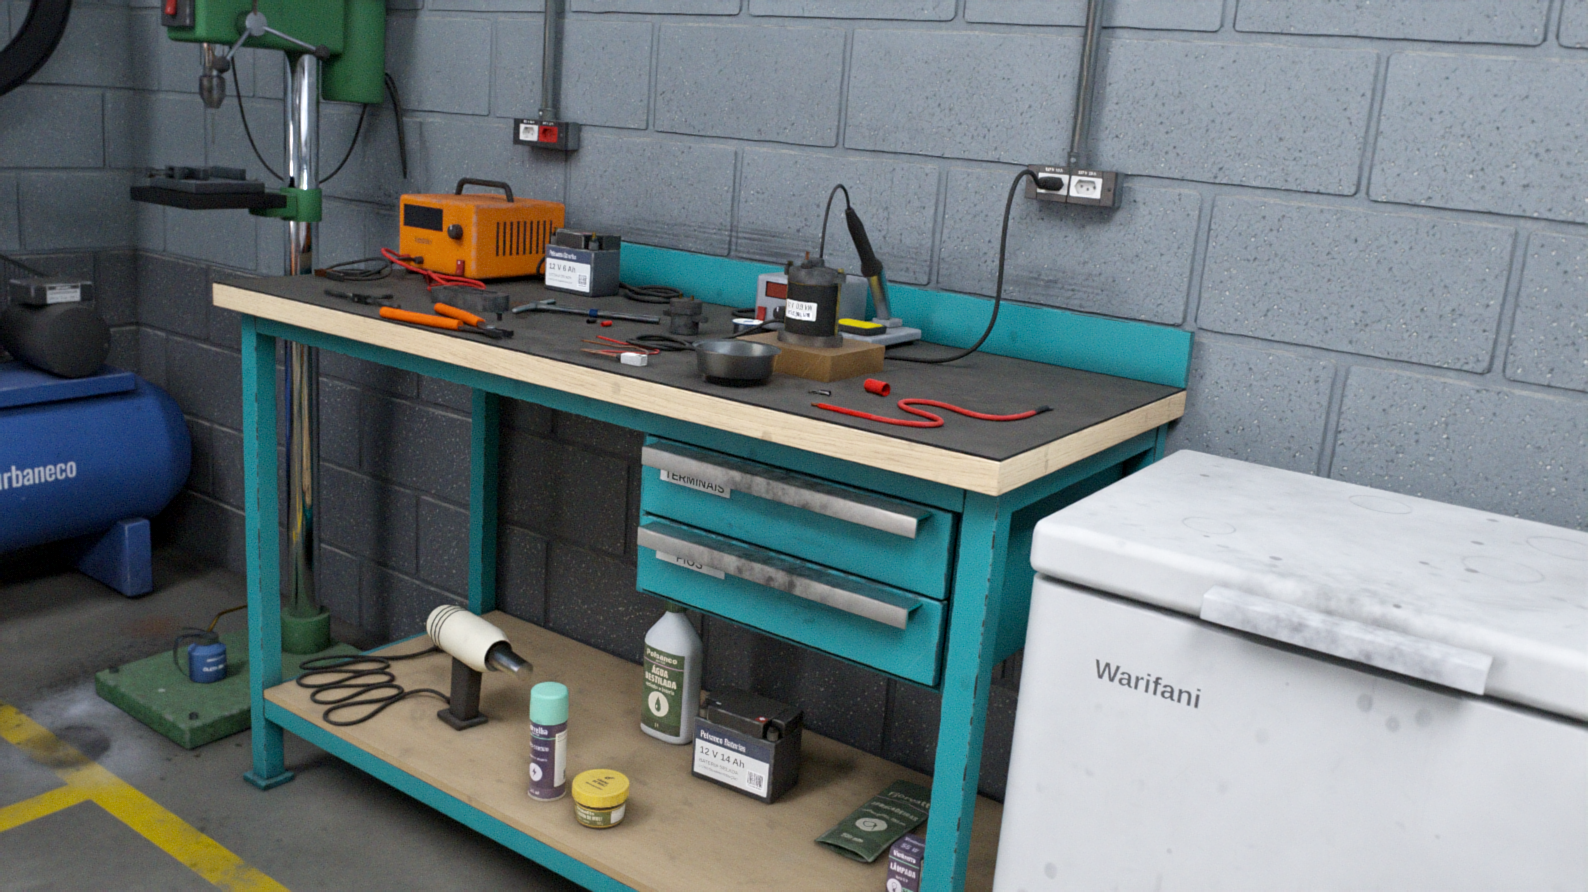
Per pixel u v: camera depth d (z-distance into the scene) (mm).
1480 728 1088
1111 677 1277
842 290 1954
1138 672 1259
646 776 2056
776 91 2133
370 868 2069
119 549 3018
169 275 3248
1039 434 1445
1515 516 1602
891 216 2046
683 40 2226
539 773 1947
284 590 3157
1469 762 1097
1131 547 1245
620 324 1952
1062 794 1326
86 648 2762
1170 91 1769
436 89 2592
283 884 2004
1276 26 1678
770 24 2125
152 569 3239
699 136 2240
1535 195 1536
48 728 2410
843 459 1478
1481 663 1053
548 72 2375
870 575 1487
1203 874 1251
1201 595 1208
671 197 2290
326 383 2937
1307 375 1722
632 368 1630
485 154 2538
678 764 2103
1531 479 1585
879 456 1402
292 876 2027
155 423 3003
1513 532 1385
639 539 1636
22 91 3011
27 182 3063
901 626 1432
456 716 2171
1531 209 1541
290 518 2667
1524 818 1077
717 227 2243
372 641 2930
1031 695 1331
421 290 2134
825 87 2080
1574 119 1501
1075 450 1490
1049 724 1323
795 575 1506
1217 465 1582
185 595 3095
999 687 2063
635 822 1920
